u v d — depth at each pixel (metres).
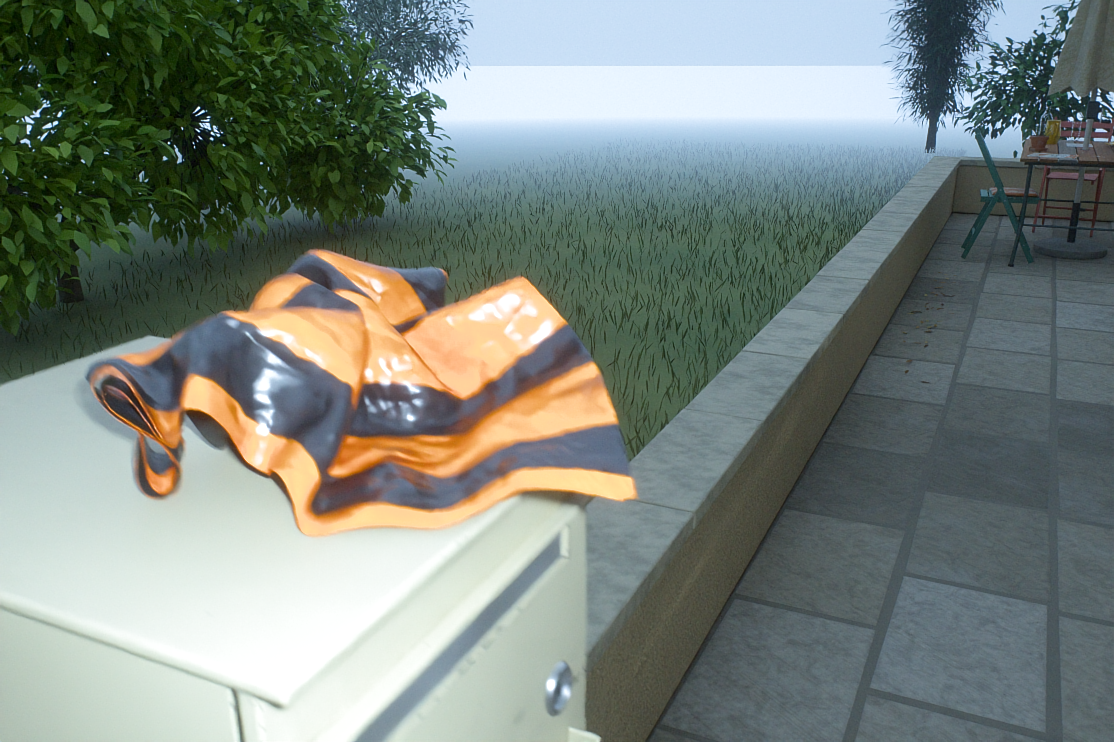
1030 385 4.402
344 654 0.357
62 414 0.575
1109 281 6.242
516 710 0.545
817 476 3.516
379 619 0.374
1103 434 3.851
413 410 0.541
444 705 0.468
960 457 3.659
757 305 5.626
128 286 6.234
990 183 8.536
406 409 0.541
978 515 3.214
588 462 0.455
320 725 0.379
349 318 0.493
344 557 0.411
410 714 0.446
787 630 2.602
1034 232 7.792
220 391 0.444
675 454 2.535
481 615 0.498
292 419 0.467
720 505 2.517
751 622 2.640
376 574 0.397
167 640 0.355
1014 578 2.836
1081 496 3.339
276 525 0.439
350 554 0.413
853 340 4.270
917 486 3.429
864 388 4.391
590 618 1.821
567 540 0.581
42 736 0.412
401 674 0.413
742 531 2.786
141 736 0.379
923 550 3.000
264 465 0.460
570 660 0.610
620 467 0.456
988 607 2.697
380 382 0.540
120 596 0.384
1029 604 2.709
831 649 2.518
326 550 0.417
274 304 0.515
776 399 2.919
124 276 6.538
